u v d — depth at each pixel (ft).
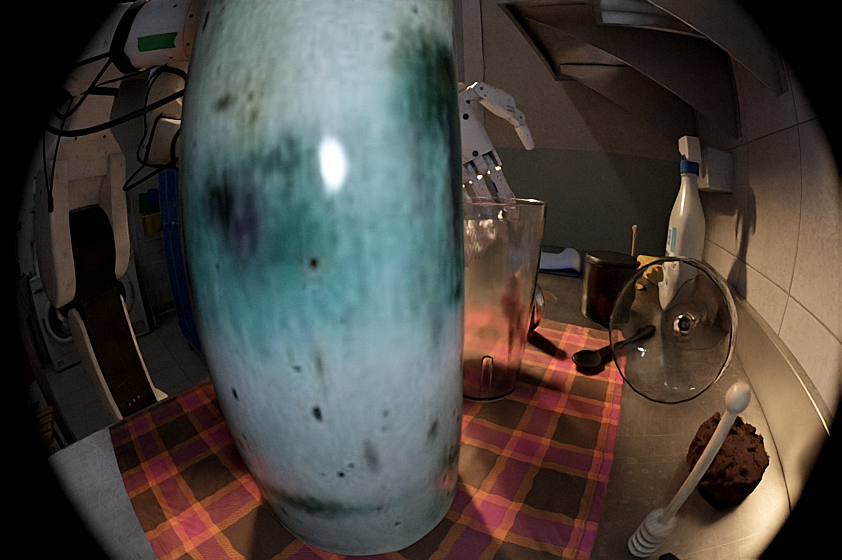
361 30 0.224
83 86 0.429
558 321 1.334
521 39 2.565
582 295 1.379
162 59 0.548
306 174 0.245
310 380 0.293
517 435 0.707
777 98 0.482
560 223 2.977
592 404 0.789
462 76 3.028
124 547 0.231
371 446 0.334
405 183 0.289
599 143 2.547
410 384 0.343
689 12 0.541
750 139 0.833
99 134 0.933
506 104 0.926
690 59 0.976
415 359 0.341
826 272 0.350
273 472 0.338
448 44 0.304
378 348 0.310
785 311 0.597
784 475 0.306
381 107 0.256
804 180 0.438
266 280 0.263
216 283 0.270
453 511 0.509
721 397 0.690
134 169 6.966
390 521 0.387
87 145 0.864
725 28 0.476
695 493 0.418
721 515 0.330
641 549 0.329
